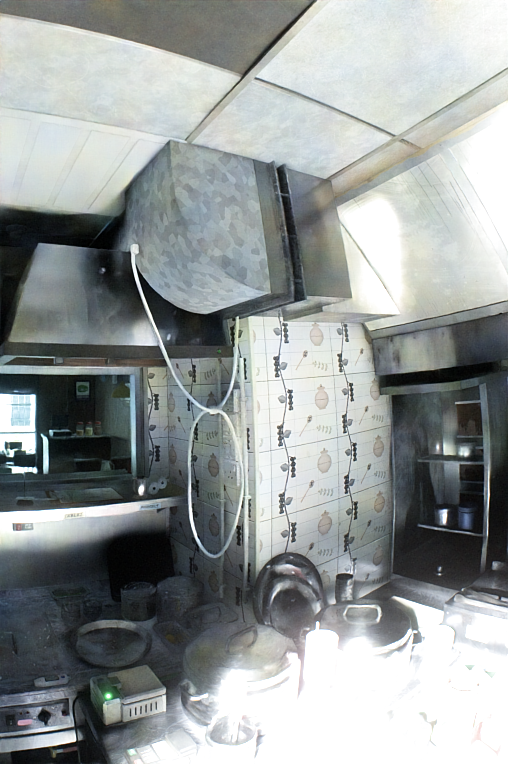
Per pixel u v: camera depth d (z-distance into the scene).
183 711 0.826
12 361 1.893
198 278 1.206
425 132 1.057
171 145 1.164
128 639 1.228
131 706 0.815
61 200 1.548
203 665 0.841
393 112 0.984
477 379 1.373
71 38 0.798
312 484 1.467
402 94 0.905
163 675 1.026
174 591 1.370
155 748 0.668
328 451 1.534
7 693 0.904
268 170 1.274
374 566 1.472
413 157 1.172
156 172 1.240
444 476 1.712
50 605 1.514
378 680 0.759
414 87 0.872
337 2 0.667
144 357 1.435
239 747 0.555
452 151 1.057
